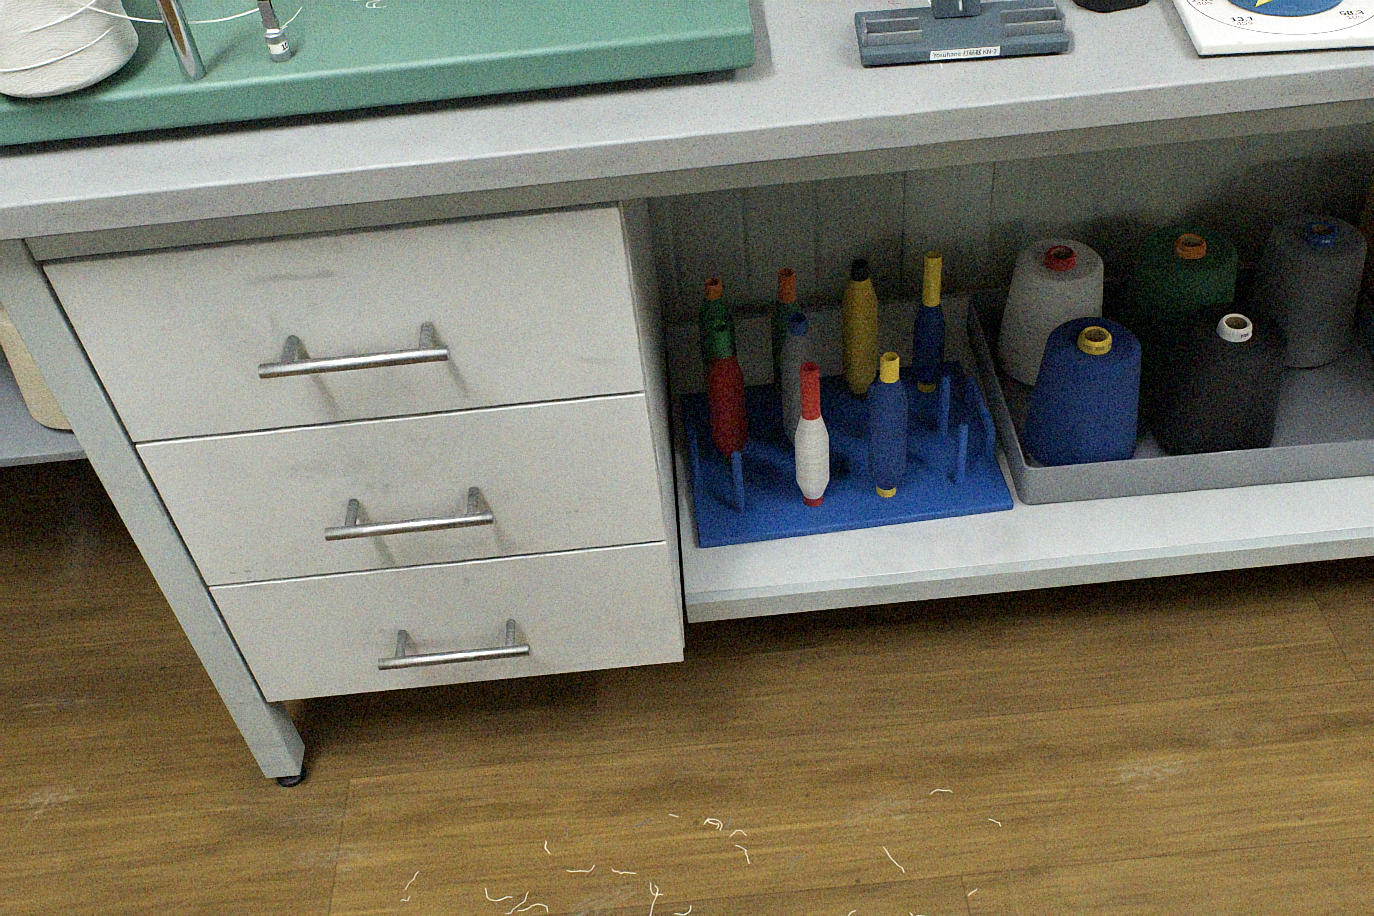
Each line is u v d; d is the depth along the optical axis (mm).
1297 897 1311
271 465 1158
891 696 1526
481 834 1439
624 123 940
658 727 1521
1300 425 1548
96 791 1521
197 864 1441
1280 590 1590
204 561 1237
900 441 1440
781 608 1448
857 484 1527
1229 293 1549
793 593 1432
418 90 952
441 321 1061
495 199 988
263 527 1210
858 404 1627
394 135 955
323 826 1463
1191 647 1541
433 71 943
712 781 1463
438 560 1255
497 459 1169
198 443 1135
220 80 943
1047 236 1813
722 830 1418
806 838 1403
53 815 1502
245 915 1392
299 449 1147
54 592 1757
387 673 1369
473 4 999
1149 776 1423
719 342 1441
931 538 1473
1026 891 1340
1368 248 1637
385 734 1546
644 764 1487
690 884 1376
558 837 1429
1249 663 1518
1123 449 1487
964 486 1511
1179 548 1433
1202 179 1764
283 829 1464
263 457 1151
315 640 1325
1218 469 1465
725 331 1433
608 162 934
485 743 1525
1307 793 1393
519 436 1152
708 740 1503
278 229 995
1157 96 923
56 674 1654
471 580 1277
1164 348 1584
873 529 1490
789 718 1515
